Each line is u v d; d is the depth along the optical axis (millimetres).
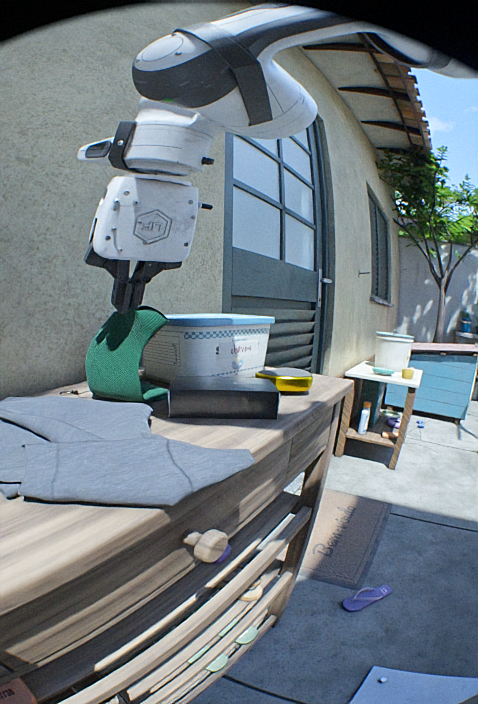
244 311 930
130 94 350
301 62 768
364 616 761
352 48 557
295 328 1257
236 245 848
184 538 247
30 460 199
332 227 1303
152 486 190
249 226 875
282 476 398
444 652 509
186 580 413
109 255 294
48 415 285
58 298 436
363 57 654
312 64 866
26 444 208
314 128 1077
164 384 480
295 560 651
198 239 635
